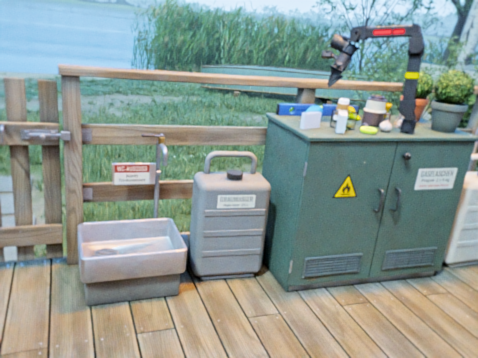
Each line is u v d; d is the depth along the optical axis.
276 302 2.077
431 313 2.125
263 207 2.119
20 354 1.650
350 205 2.087
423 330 2.001
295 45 13.763
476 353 1.898
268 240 2.324
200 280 2.183
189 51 13.815
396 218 2.203
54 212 2.122
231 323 1.906
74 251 2.193
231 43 13.375
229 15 14.267
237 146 6.378
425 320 2.069
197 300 2.034
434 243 2.343
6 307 1.884
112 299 1.950
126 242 2.185
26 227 2.083
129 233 2.196
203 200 2.031
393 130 2.154
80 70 1.921
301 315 2.006
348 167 2.011
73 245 2.181
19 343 1.701
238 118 8.031
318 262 2.138
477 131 2.705
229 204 2.066
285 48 13.551
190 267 2.284
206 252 2.118
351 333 1.927
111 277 1.891
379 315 2.068
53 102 1.961
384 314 2.079
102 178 4.670
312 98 2.328
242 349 1.767
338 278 2.215
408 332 1.976
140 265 1.915
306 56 13.549
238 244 2.152
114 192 2.181
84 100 8.570
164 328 1.839
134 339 1.765
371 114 2.166
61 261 2.235
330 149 1.948
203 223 2.067
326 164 1.968
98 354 1.677
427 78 2.317
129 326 1.832
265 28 14.116
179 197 2.300
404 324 2.026
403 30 2.004
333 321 1.990
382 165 2.067
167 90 10.579
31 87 9.245
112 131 2.081
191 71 13.388
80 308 1.913
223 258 2.156
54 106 1.967
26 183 2.038
